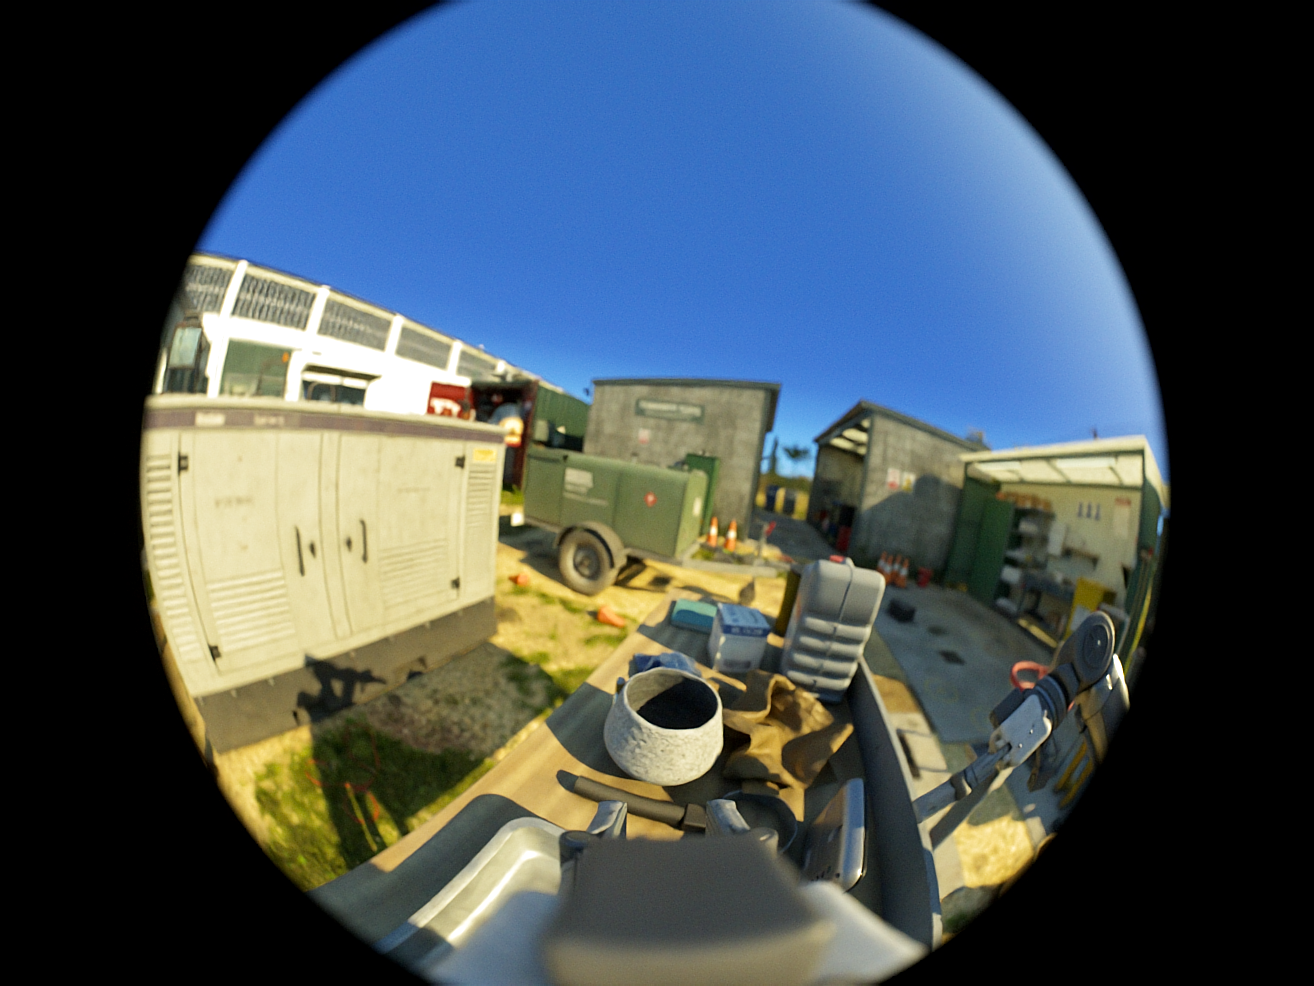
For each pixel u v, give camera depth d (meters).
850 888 0.090
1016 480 3.259
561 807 0.247
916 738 1.129
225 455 0.319
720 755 0.366
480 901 0.094
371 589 1.003
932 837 0.368
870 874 0.126
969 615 2.983
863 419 5.533
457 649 1.538
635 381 6.681
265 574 0.505
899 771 0.223
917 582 4.421
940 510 4.571
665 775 0.265
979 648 2.035
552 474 3.092
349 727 0.708
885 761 0.265
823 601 0.476
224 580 0.307
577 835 0.074
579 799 0.265
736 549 5.420
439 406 7.630
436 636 1.377
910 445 4.759
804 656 0.491
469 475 1.506
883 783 0.240
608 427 6.961
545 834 0.181
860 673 0.474
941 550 4.572
